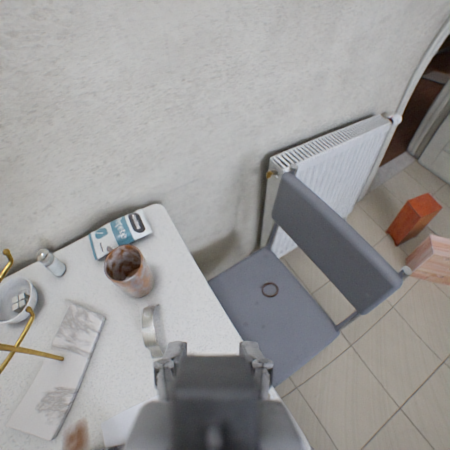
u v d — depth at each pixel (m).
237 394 0.055
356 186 1.142
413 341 1.032
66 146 0.454
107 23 0.341
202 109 0.566
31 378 0.410
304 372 1.017
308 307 0.737
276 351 0.667
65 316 0.475
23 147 0.402
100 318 0.473
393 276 0.437
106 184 0.572
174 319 0.484
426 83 2.758
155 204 0.666
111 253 0.473
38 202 0.497
